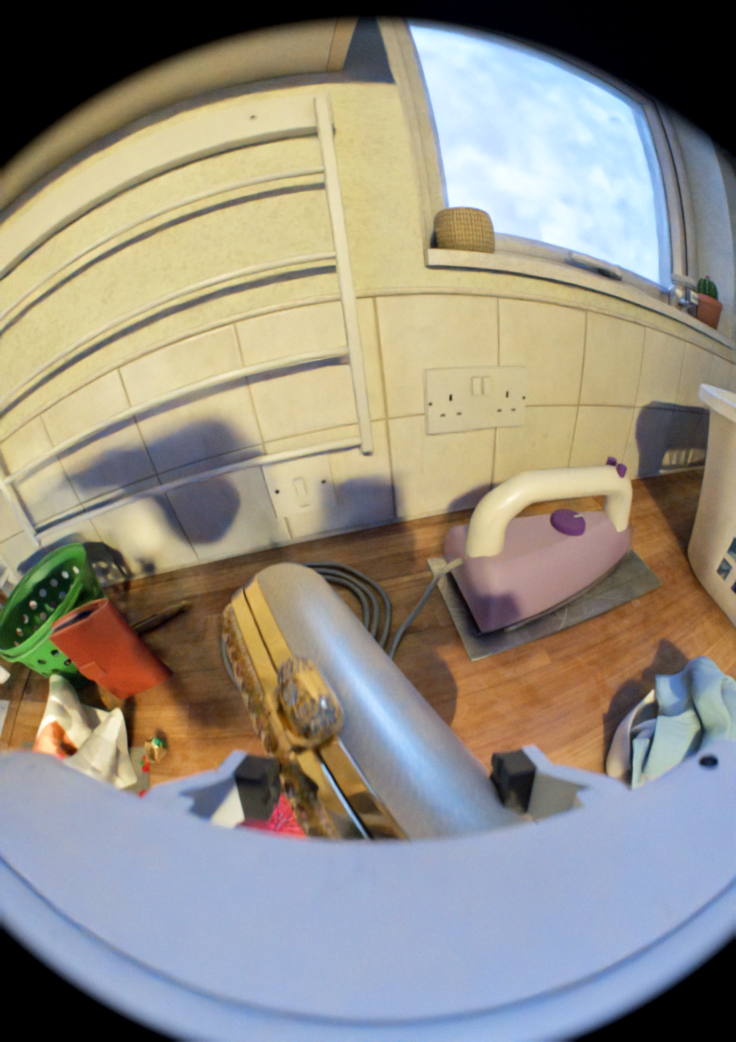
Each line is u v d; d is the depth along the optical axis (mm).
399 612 357
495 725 247
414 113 154
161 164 106
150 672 287
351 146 153
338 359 326
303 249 236
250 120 96
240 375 285
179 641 347
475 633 319
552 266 259
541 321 320
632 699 230
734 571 236
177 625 367
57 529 323
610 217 276
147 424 316
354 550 442
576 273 263
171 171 125
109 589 432
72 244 135
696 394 409
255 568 435
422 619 346
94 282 183
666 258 312
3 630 227
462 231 247
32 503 316
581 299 298
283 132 120
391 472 434
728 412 181
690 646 248
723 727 126
